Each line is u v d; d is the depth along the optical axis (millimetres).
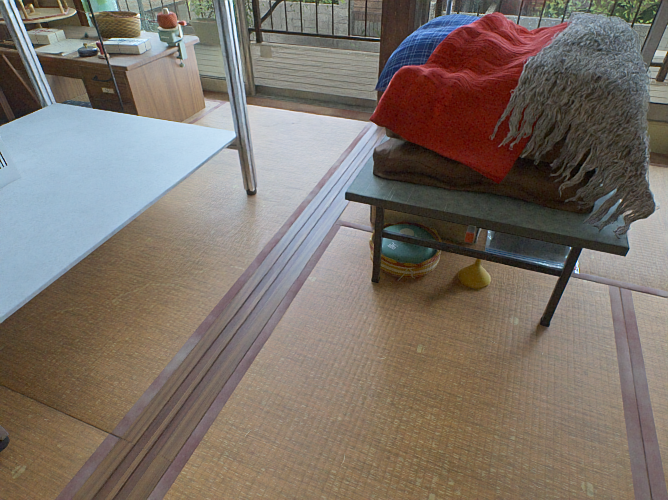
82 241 1061
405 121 1018
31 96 1825
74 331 1142
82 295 1246
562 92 860
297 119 2213
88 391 1002
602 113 851
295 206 1591
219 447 896
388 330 1132
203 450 891
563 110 871
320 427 927
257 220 1525
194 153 1420
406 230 1306
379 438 907
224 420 942
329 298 1224
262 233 1466
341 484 837
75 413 959
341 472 854
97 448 897
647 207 881
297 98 2435
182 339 1117
